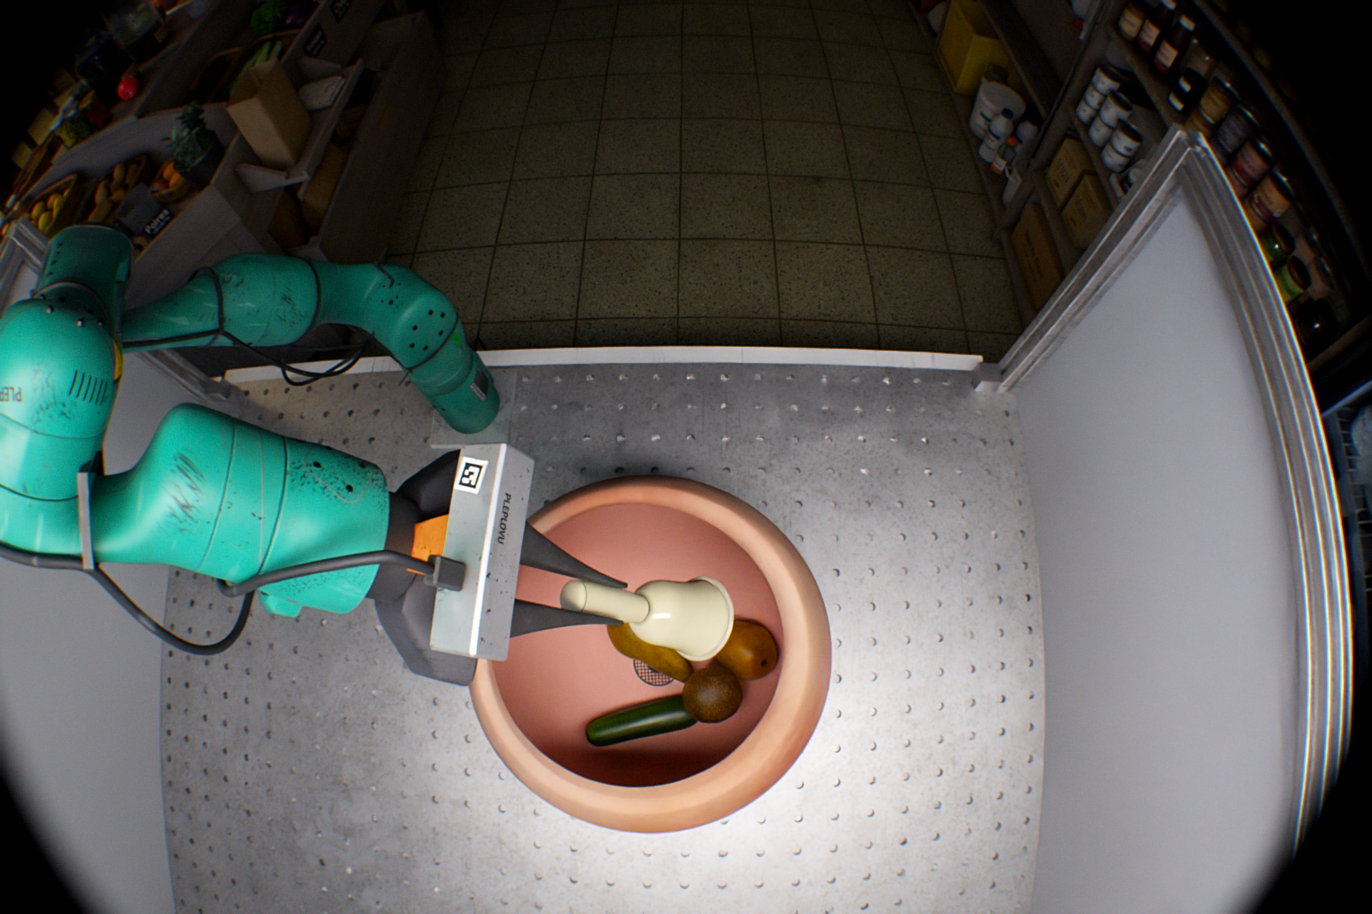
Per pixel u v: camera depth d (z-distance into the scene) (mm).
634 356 1048
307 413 1043
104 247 307
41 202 1241
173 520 202
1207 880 383
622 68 2362
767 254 2027
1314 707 290
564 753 788
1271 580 399
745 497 967
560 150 2213
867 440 987
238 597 944
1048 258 1701
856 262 2010
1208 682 476
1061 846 705
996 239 2014
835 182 2121
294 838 815
